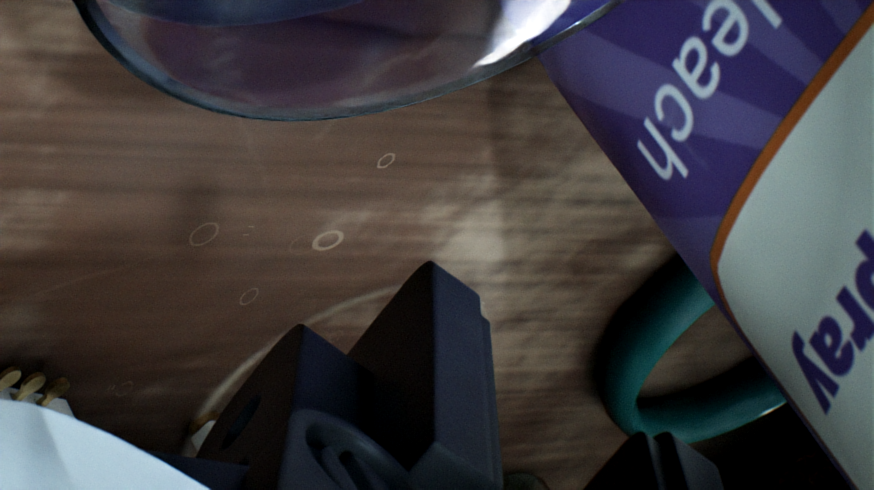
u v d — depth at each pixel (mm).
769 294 244
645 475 169
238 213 316
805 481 461
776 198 240
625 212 371
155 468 99
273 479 125
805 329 239
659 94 256
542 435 426
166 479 99
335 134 312
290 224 325
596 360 411
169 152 297
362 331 360
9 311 308
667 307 390
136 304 322
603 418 434
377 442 151
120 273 314
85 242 304
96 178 293
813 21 233
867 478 237
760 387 440
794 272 239
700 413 436
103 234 304
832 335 235
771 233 241
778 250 241
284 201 319
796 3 235
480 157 335
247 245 324
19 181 286
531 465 435
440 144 327
